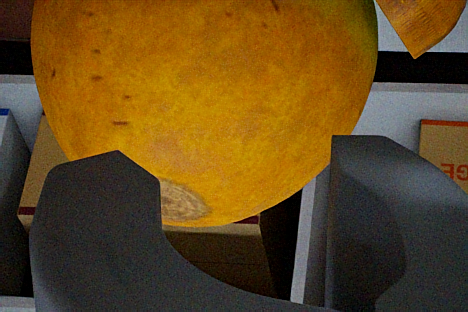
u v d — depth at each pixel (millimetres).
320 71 386
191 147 380
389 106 1917
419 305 209
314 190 1811
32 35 412
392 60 1982
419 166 259
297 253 1760
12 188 2087
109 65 378
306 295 1754
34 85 1989
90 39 380
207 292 212
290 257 2263
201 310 208
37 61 406
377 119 1951
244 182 392
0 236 2040
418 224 231
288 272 2247
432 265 219
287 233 2290
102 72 379
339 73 393
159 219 235
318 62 385
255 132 381
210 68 372
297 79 381
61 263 221
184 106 374
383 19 493
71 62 386
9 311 1806
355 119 415
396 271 235
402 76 1963
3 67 2084
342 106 400
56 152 1994
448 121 1928
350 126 413
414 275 216
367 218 248
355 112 411
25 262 2176
